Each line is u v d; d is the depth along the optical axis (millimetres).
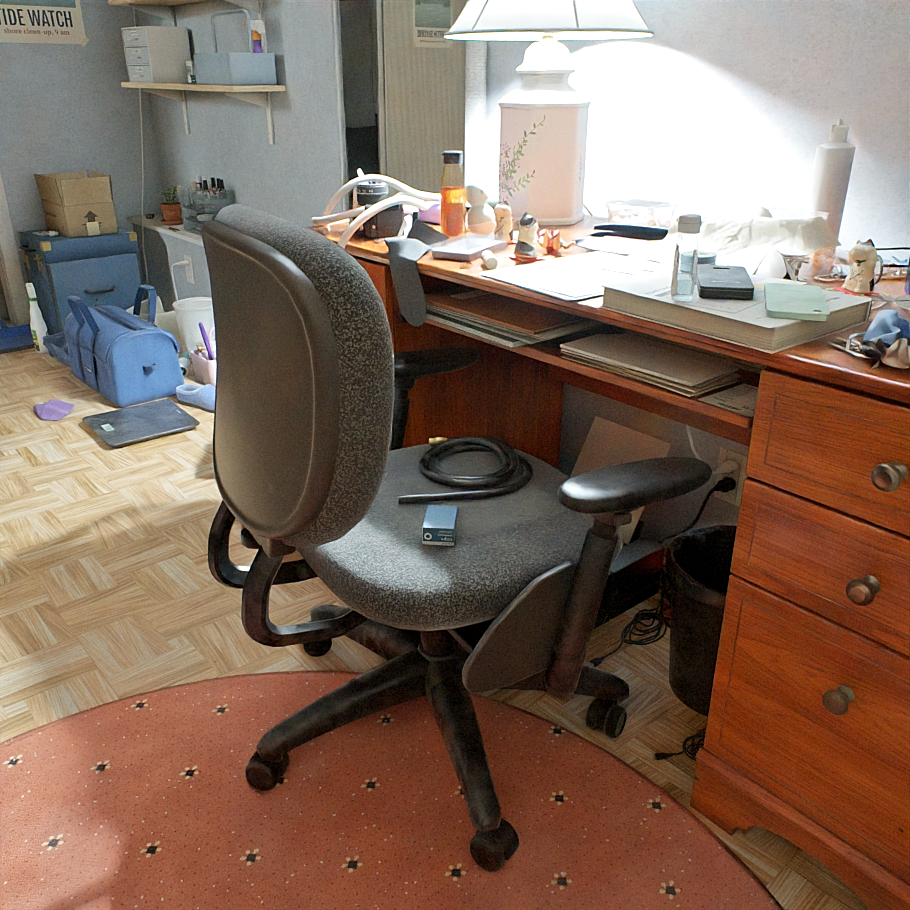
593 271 1393
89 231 3560
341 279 913
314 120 2910
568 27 1578
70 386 3120
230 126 3375
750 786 1231
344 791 1357
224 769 1402
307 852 1253
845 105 1568
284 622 1783
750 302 1092
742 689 1197
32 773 1397
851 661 1052
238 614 1810
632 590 1802
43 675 1632
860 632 1032
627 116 1935
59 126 3688
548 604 1143
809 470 1026
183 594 1880
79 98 3703
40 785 1374
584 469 1991
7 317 3919
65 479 2411
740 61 1698
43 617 1804
